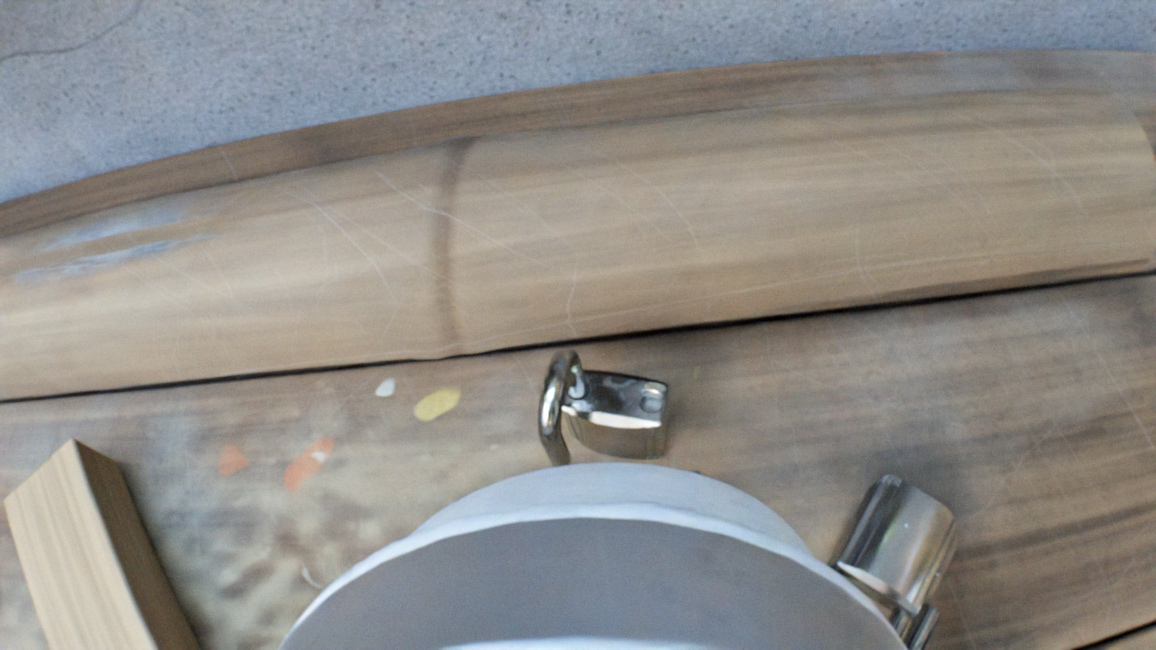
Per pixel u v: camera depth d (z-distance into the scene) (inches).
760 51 13.65
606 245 8.34
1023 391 9.06
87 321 8.82
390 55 13.12
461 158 8.87
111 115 13.39
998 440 8.77
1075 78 11.94
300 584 8.87
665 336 10.15
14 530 8.28
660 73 12.92
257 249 8.64
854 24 13.07
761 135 8.55
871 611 2.40
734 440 9.26
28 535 8.22
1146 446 8.36
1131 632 7.65
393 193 8.66
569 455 7.78
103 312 8.78
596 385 8.39
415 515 9.22
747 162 8.36
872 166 8.17
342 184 8.92
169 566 9.14
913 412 9.13
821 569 2.46
